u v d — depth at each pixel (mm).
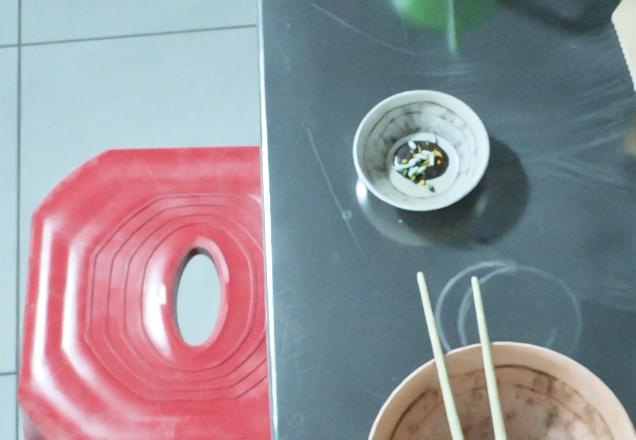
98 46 2022
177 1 2045
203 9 2040
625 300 1068
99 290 1407
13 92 1999
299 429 1037
